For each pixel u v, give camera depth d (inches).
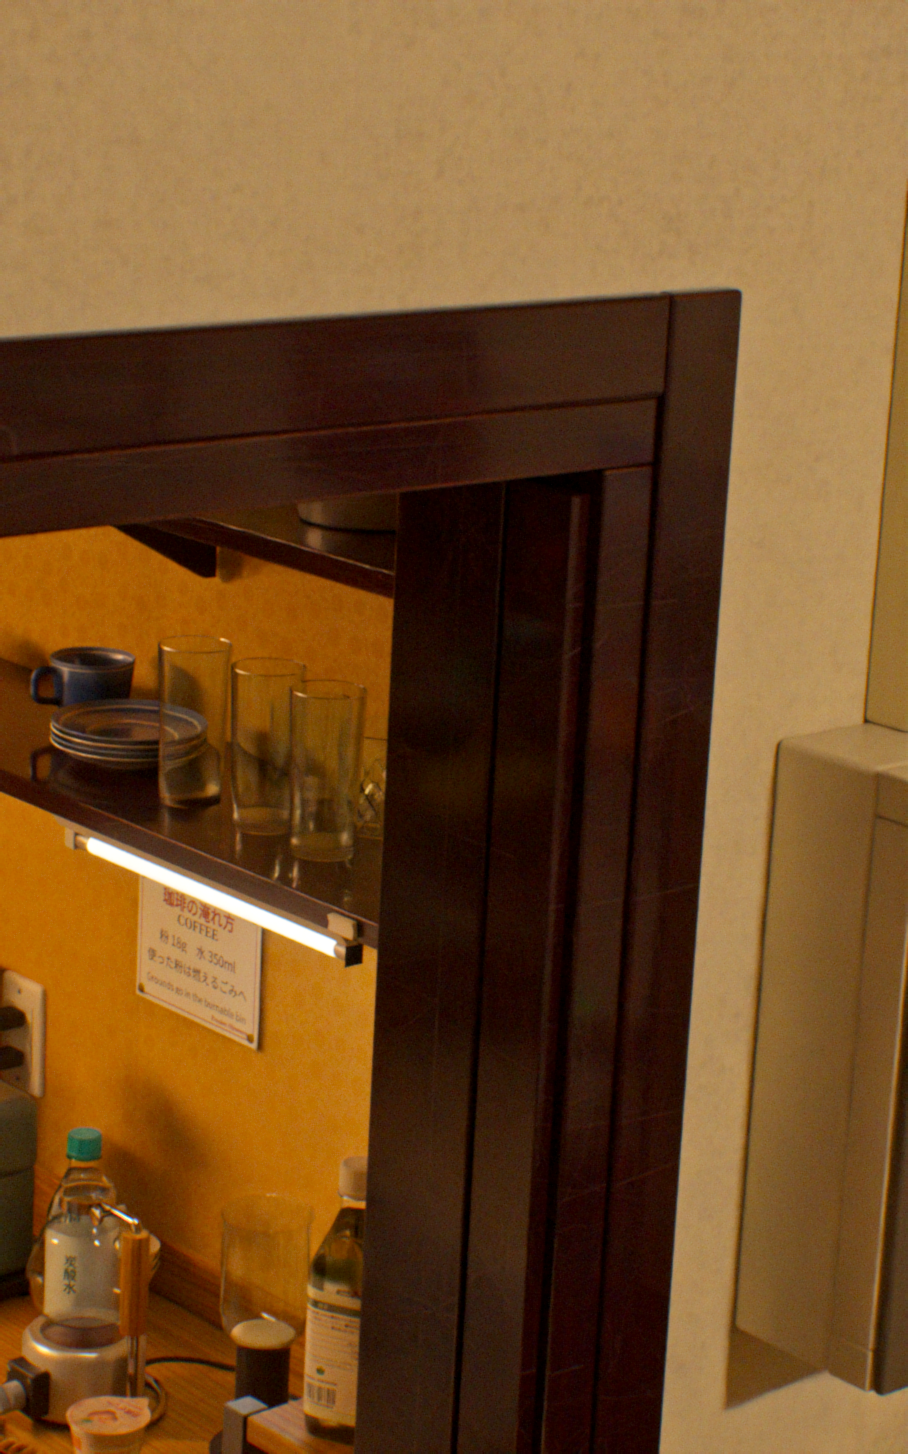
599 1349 61.93
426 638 61.14
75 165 48.94
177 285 50.64
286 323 51.61
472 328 54.12
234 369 51.11
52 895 133.43
